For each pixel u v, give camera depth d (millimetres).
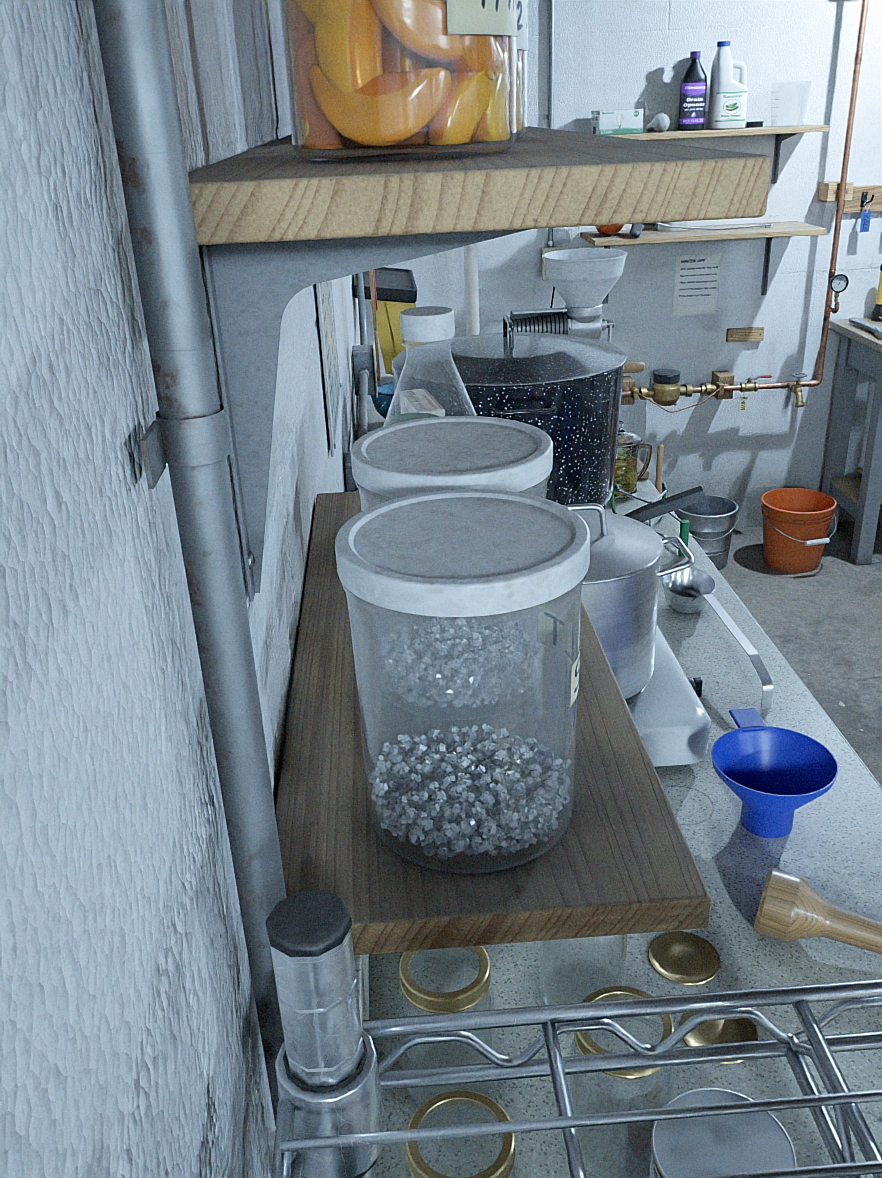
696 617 1603
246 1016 414
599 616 1160
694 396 4007
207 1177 323
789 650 3319
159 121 265
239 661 335
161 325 286
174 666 326
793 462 4153
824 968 955
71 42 254
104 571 255
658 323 3875
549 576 411
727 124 3459
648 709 1239
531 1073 360
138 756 275
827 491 4094
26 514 203
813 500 3913
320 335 1153
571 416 1654
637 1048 359
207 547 315
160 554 317
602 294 2535
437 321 640
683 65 3500
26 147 216
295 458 780
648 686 1287
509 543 439
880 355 3585
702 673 1448
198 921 334
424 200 329
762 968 958
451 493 494
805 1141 799
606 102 3534
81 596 235
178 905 310
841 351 3888
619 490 1952
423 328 640
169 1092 282
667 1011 351
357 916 450
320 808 520
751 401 4030
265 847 368
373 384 2317
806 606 3595
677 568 1212
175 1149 285
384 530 459
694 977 951
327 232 331
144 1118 256
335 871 477
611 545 1204
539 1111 832
